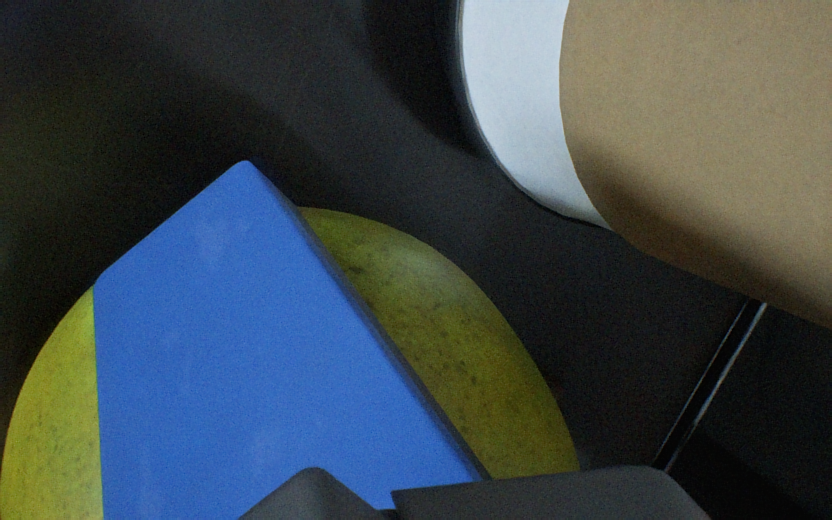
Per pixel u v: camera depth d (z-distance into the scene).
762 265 0.139
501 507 0.073
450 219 0.198
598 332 0.218
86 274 0.178
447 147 0.193
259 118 0.180
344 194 0.189
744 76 0.130
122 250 0.178
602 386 0.222
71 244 0.175
